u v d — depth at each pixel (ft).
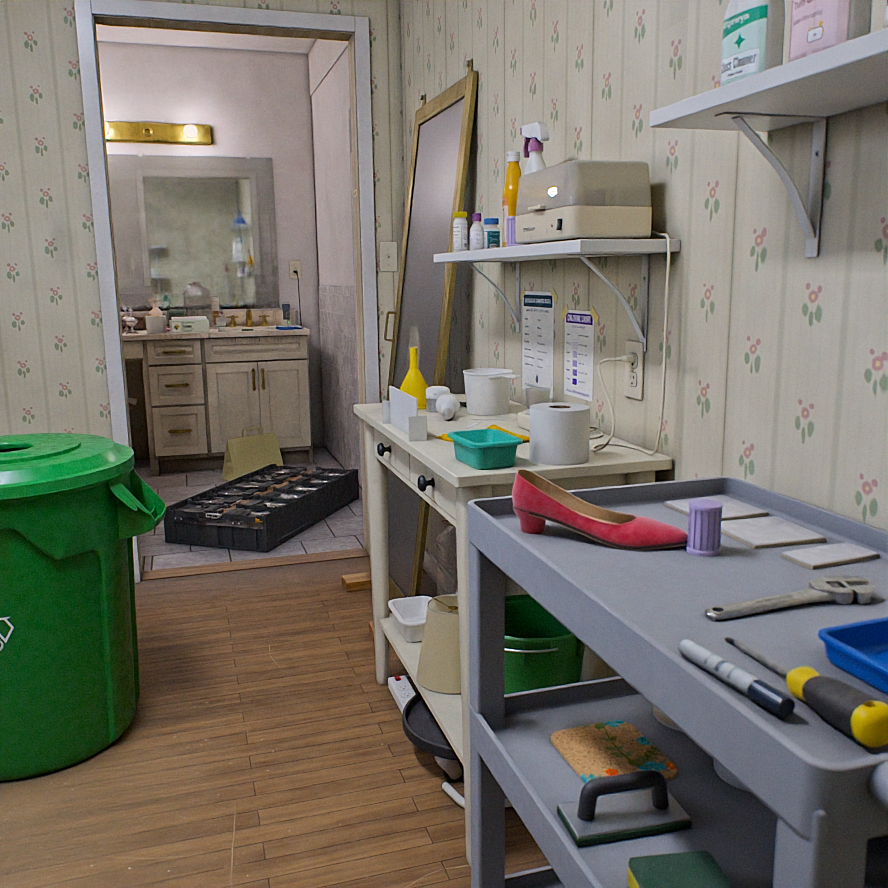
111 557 6.753
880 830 1.910
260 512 12.345
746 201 4.475
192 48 17.233
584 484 5.288
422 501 8.824
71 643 6.564
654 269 5.379
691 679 2.300
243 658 8.647
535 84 6.897
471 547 4.082
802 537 3.704
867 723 2.056
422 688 6.565
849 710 2.107
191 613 9.835
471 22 8.201
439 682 6.480
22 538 6.202
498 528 3.673
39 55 9.539
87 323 10.174
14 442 7.036
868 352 3.753
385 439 7.117
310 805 6.218
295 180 18.267
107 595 6.743
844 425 3.920
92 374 10.291
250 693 7.914
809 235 4.005
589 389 6.349
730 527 3.867
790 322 4.217
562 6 6.343
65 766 6.711
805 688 2.284
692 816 3.522
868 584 3.110
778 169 3.902
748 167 4.441
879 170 3.625
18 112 9.578
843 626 2.601
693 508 3.538
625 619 2.660
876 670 2.367
